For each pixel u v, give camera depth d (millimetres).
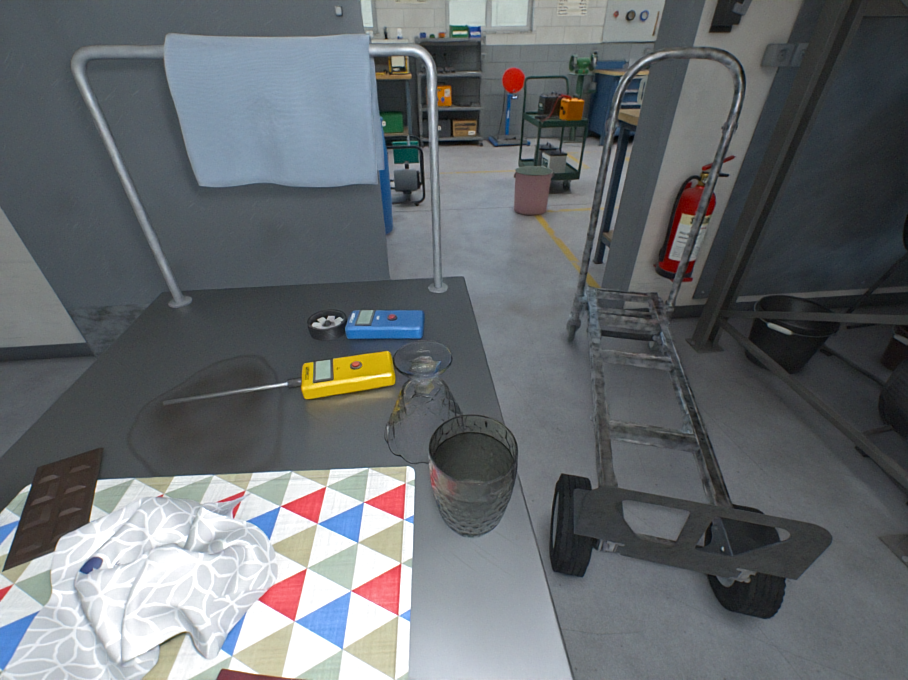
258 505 446
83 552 376
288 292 839
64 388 1810
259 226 1664
